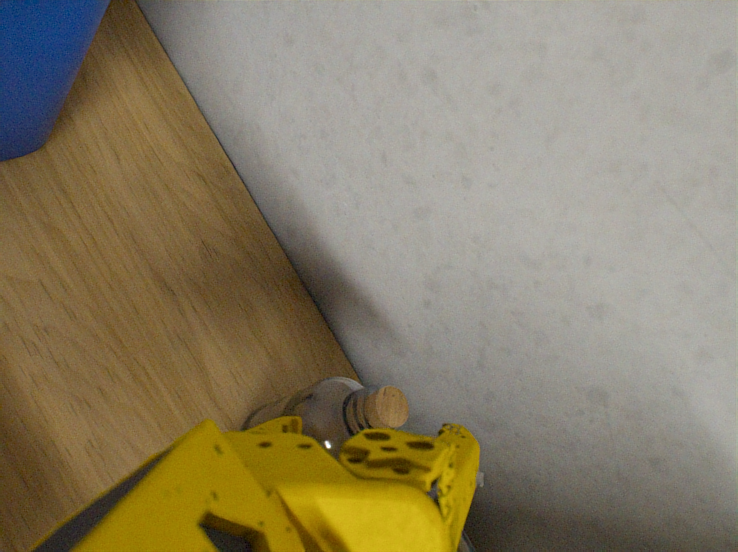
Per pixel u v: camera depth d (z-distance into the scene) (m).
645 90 0.169
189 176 0.298
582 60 0.178
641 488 0.221
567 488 0.247
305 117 0.270
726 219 0.168
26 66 0.187
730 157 0.161
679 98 0.164
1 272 0.225
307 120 0.270
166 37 0.321
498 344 0.243
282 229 0.315
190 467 0.070
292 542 0.080
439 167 0.229
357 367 0.316
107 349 0.238
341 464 0.103
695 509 0.209
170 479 0.064
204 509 0.067
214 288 0.280
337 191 0.274
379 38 0.226
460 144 0.219
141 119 0.294
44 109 0.219
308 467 0.096
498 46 0.195
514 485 0.268
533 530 0.270
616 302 0.200
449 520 0.119
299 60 0.259
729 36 0.151
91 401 0.226
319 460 0.099
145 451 0.231
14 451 0.204
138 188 0.277
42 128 0.232
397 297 0.274
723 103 0.158
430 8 0.206
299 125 0.275
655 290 0.189
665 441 0.207
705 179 0.168
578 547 0.255
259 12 0.265
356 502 0.088
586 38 0.175
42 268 0.235
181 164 0.298
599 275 0.201
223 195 0.307
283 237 0.317
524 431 0.251
